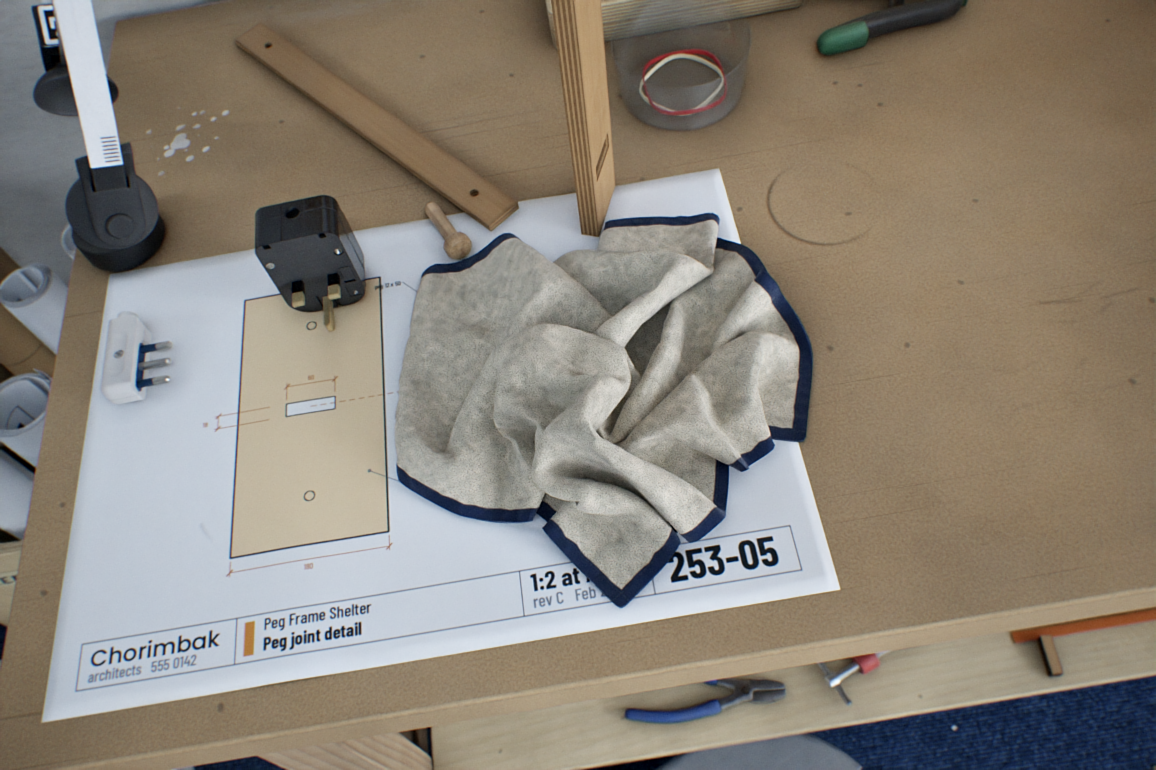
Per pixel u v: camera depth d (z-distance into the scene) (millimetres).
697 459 535
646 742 997
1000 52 675
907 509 511
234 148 704
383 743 845
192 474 566
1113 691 1162
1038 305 567
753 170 643
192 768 1210
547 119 687
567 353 533
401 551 528
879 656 1006
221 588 528
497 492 536
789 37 704
